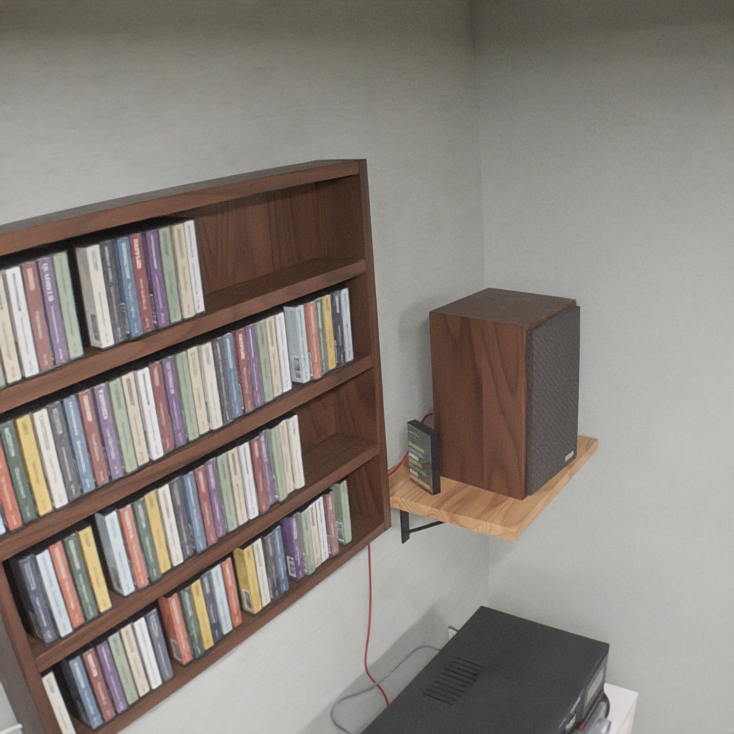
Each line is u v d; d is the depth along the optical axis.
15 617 0.689
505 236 1.509
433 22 1.295
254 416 0.940
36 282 0.680
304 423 1.150
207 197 0.830
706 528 1.417
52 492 0.721
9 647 0.695
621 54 1.251
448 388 1.252
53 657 0.731
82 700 0.774
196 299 0.850
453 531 1.607
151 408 0.813
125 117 0.824
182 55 0.873
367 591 1.367
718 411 1.340
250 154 0.992
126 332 0.783
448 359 1.234
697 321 1.318
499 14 1.364
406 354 1.362
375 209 1.231
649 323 1.378
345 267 1.045
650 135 1.269
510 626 1.367
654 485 1.464
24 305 0.670
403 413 1.380
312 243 1.109
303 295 0.984
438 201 1.382
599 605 1.625
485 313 1.200
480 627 1.374
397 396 1.357
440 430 1.289
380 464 1.180
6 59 0.691
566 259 1.444
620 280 1.389
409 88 1.262
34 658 0.713
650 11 1.193
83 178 0.793
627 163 1.311
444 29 1.326
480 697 1.196
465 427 1.251
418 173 1.318
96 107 0.790
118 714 0.816
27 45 0.706
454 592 1.657
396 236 1.289
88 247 0.726
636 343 1.405
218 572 0.935
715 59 1.153
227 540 0.928
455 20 1.353
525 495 1.218
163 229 0.795
